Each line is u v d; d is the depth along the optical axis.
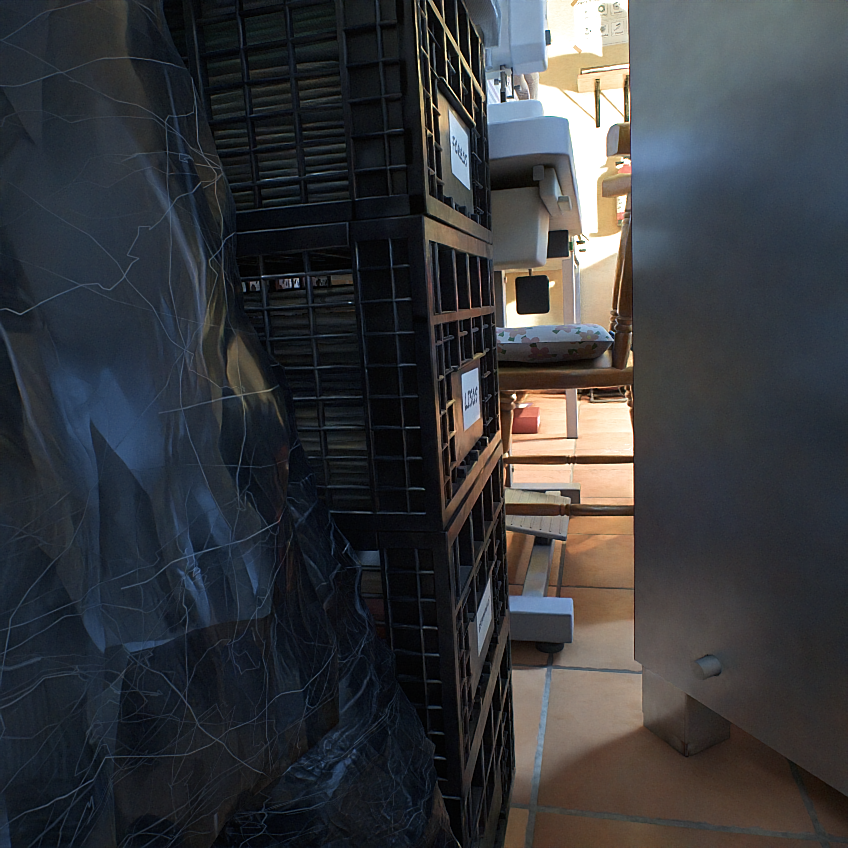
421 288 0.425
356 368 0.449
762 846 0.689
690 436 0.748
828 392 0.593
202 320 0.235
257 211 0.442
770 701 0.695
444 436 0.473
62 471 0.190
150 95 0.226
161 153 0.223
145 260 0.212
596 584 1.343
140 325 0.211
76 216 0.198
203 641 0.237
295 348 0.488
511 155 0.701
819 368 0.598
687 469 0.759
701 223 0.695
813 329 0.598
